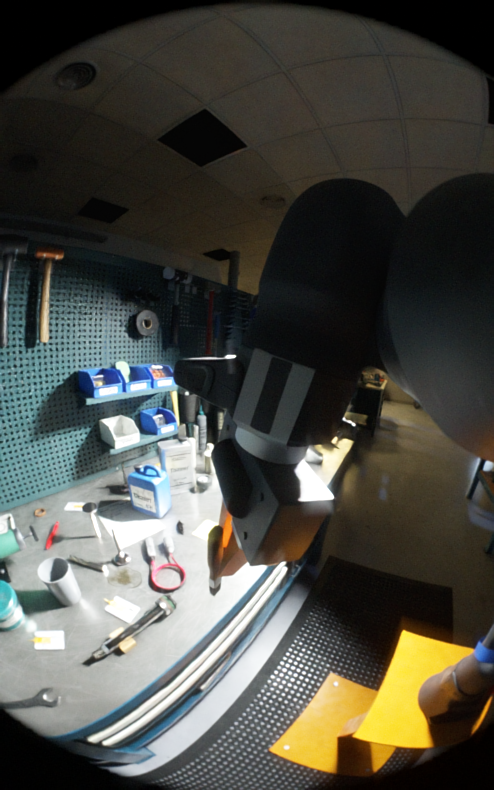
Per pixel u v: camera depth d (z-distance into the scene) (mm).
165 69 497
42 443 637
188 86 685
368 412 4110
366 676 631
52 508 589
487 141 587
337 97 745
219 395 164
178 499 775
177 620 352
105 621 307
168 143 1252
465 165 956
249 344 149
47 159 993
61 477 687
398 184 1551
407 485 2466
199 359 173
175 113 928
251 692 598
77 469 742
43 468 627
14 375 519
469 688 124
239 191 2088
